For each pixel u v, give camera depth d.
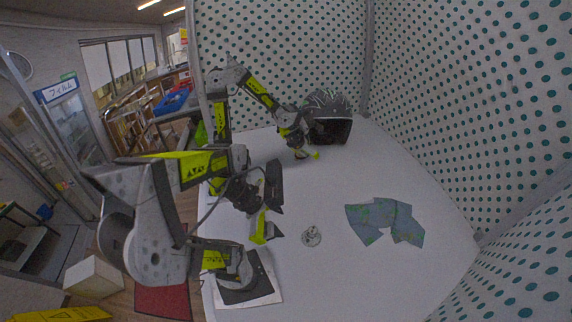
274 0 0.604
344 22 0.739
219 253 0.217
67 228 0.828
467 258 0.282
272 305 0.336
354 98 1.064
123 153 1.833
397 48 0.658
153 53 3.299
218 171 0.240
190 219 1.352
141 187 0.096
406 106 0.744
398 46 0.645
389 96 0.851
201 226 0.537
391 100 0.844
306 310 0.320
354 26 0.761
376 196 0.603
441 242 0.384
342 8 0.681
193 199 1.533
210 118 0.860
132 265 0.069
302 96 0.971
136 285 0.724
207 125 0.877
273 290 0.351
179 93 1.768
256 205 0.376
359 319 0.271
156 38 3.215
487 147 0.306
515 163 0.184
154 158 0.115
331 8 0.676
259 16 0.645
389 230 0.483
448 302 0.184
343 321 0.277
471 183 0.397
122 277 0.730
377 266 0.393
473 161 0.385
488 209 0.292
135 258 0.073
